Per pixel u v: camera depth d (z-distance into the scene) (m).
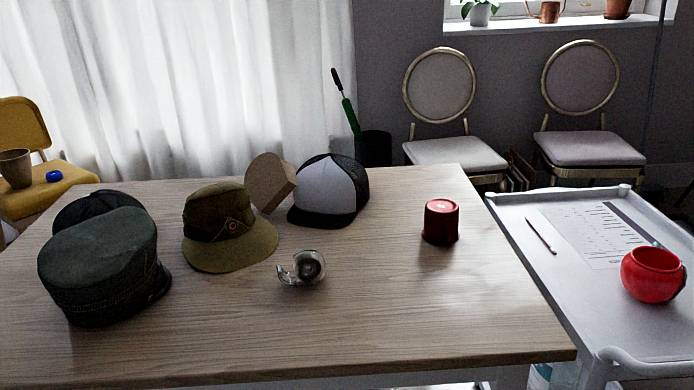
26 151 2.214
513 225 1.261
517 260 1.037
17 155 2.226
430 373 0.896
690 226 2.528
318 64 2.410
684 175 2.892
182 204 1.336
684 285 0.942
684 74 2.623
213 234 1.075
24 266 1.094
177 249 1.132
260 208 1.238
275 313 0.917
